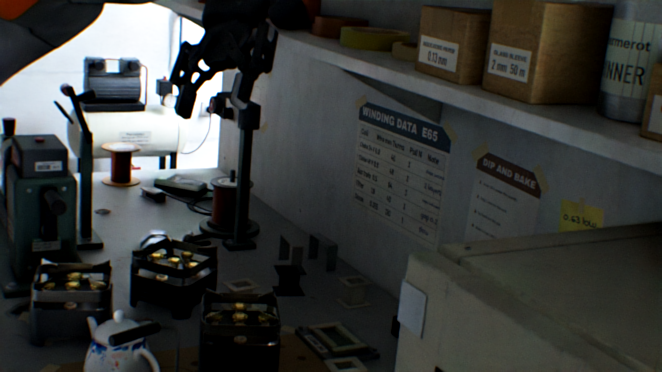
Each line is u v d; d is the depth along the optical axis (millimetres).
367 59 1176
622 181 1061
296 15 1471
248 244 1712
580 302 650
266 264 1647
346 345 1302
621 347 578
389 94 1330
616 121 867
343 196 1696
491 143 1282
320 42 1331
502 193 1264
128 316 1372
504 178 1259
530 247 767
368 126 1594
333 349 1284
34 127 4112
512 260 728
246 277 1575
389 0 1508
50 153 1392
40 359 1211
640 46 845
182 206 1950
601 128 820
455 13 1017
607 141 781
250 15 992
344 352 1287
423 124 1435
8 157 1721
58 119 4155
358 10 1604
